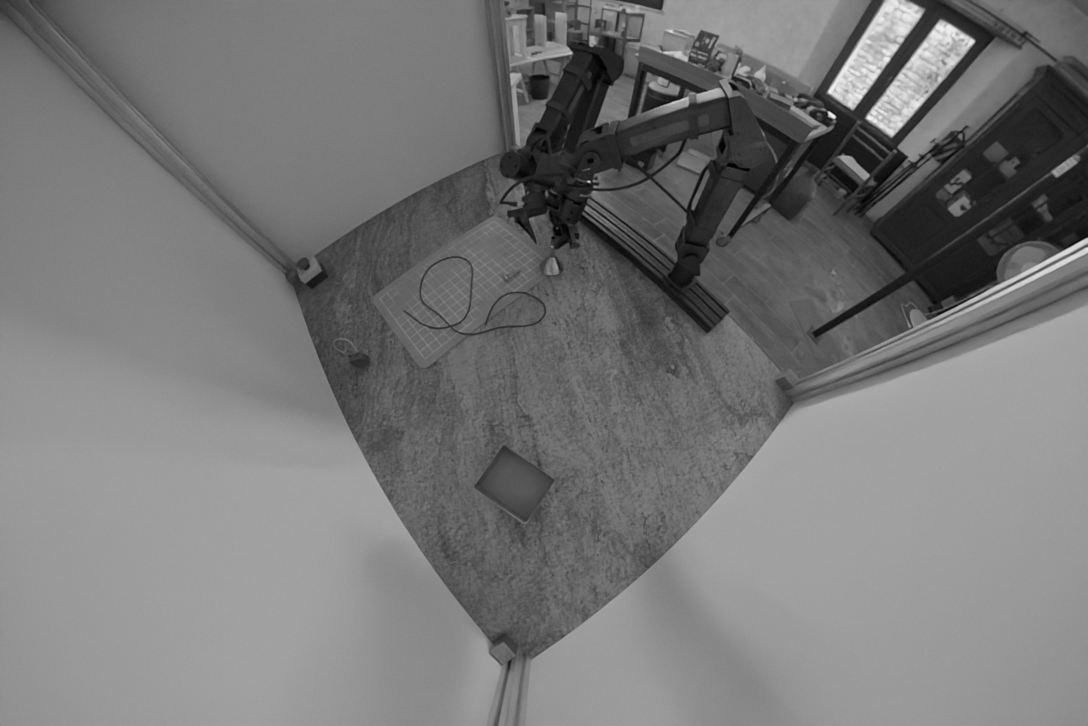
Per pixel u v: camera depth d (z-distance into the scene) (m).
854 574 0.179
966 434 0.161
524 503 0.538
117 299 0.163
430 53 0.497
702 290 0.673
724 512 0.475
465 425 0.589
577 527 0.526
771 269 1.841
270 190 0.520
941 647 0.078
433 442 0.577
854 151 1.884
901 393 0.292
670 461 0.565
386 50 0.435
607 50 0.396
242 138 0.386
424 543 0.511
